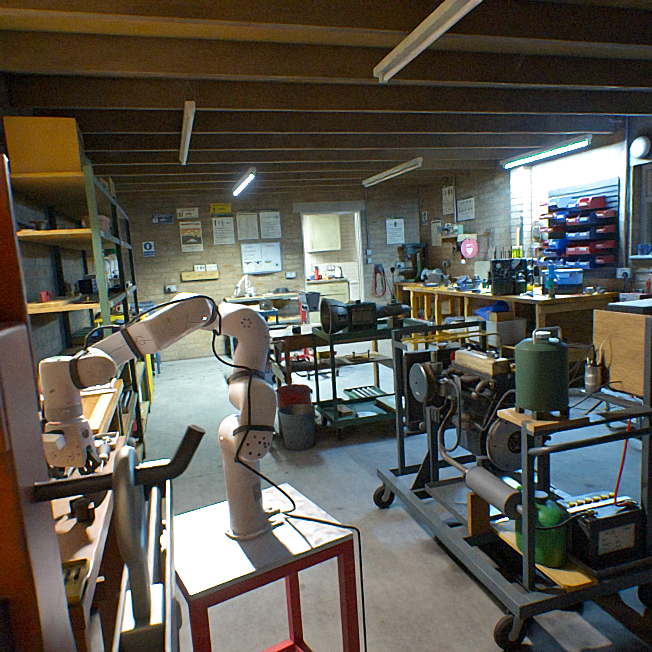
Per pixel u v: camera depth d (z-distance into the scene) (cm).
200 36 254.6
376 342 504.4
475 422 226.2
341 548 136.4
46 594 31.1
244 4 205.1
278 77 272.0
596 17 249.7
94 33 244.0
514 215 603.5
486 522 220.3
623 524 192.8
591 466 325.1
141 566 32.2
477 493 210.3
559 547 189.0
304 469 348.6
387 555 244.3
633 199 464.0
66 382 113.9
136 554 30.3
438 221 792.4
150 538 46.1
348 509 290.4
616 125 471.5
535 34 241.8
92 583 95.3
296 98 332.7
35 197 308.1
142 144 420.8
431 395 228.3
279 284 800.5
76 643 96.5
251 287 789.1
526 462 175.9
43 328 312.2
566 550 199.0
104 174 524.2
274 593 221.9
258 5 206.6
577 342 544.1
